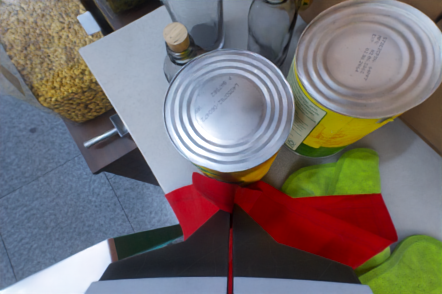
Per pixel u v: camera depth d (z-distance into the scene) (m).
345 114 0.134
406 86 0.139
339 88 0.141
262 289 0.069
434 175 0.222
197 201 0.177
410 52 0.145
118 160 0.581
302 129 0.179
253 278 0.072
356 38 0.150
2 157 1.186
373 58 0.145
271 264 0.080
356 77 0.143
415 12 0.150
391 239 0.185
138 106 0.254
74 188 1.130
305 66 0.146
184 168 0.234
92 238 1.067
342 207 0.201
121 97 0.258
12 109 1.251
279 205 0.214
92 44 0.277
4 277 1.048
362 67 0.144
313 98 0.138
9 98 1.268
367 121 0.139
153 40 0.276
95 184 1.130
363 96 0.139
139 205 1.094
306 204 0.209
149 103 0.255
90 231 1.075
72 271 0.331
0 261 1.065
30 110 1.247
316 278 0.076
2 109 1.253
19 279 1.042
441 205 0.215
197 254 0.084
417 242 0.205
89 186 1.129
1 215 1.114
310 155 0.223
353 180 0.213
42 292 0.327
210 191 0.120
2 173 1.165
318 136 0.175
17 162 1.176
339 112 0.134
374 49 0.147
